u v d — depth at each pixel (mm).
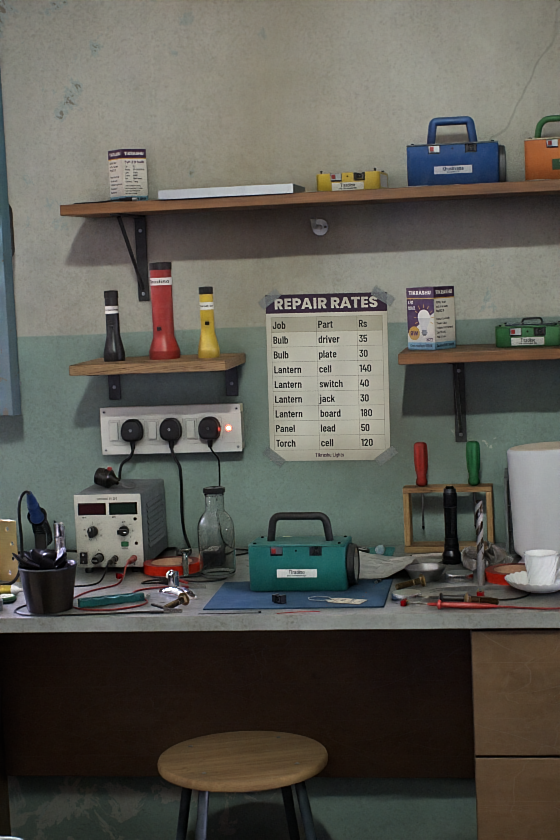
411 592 2676
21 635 3298
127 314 3248
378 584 2810
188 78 3180
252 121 3170
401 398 3182
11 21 3222
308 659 3212
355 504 3218
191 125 3189
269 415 3225
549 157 2978
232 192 2962
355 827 3287
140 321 3246
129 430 3196
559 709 2583
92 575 3026
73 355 3274
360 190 2934
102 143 3220
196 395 3244
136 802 3352
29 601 2710
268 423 3228
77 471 3298
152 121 3200
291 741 2909
